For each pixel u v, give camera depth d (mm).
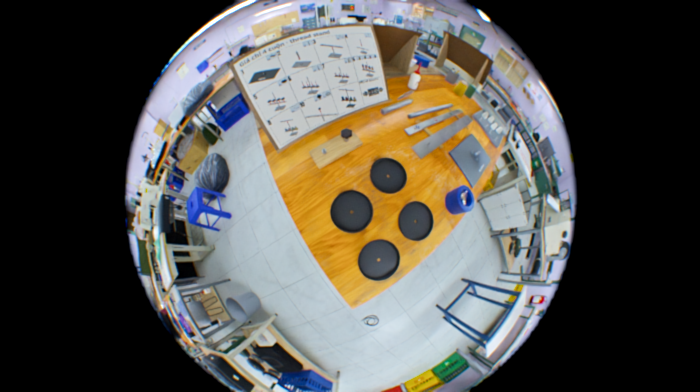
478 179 344
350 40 218
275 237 1064
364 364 687
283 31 1635
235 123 1456
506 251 809
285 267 999
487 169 366
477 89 535
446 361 507
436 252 1032
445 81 539
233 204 1133
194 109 605
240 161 1266
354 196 331
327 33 181
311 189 338
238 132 1398
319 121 367
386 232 312
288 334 798
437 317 841
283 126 322
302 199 331
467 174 347
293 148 370
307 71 249
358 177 346
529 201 583
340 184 341
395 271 276
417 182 345
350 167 353
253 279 947
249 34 1131
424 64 549
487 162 366
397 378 539
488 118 468
